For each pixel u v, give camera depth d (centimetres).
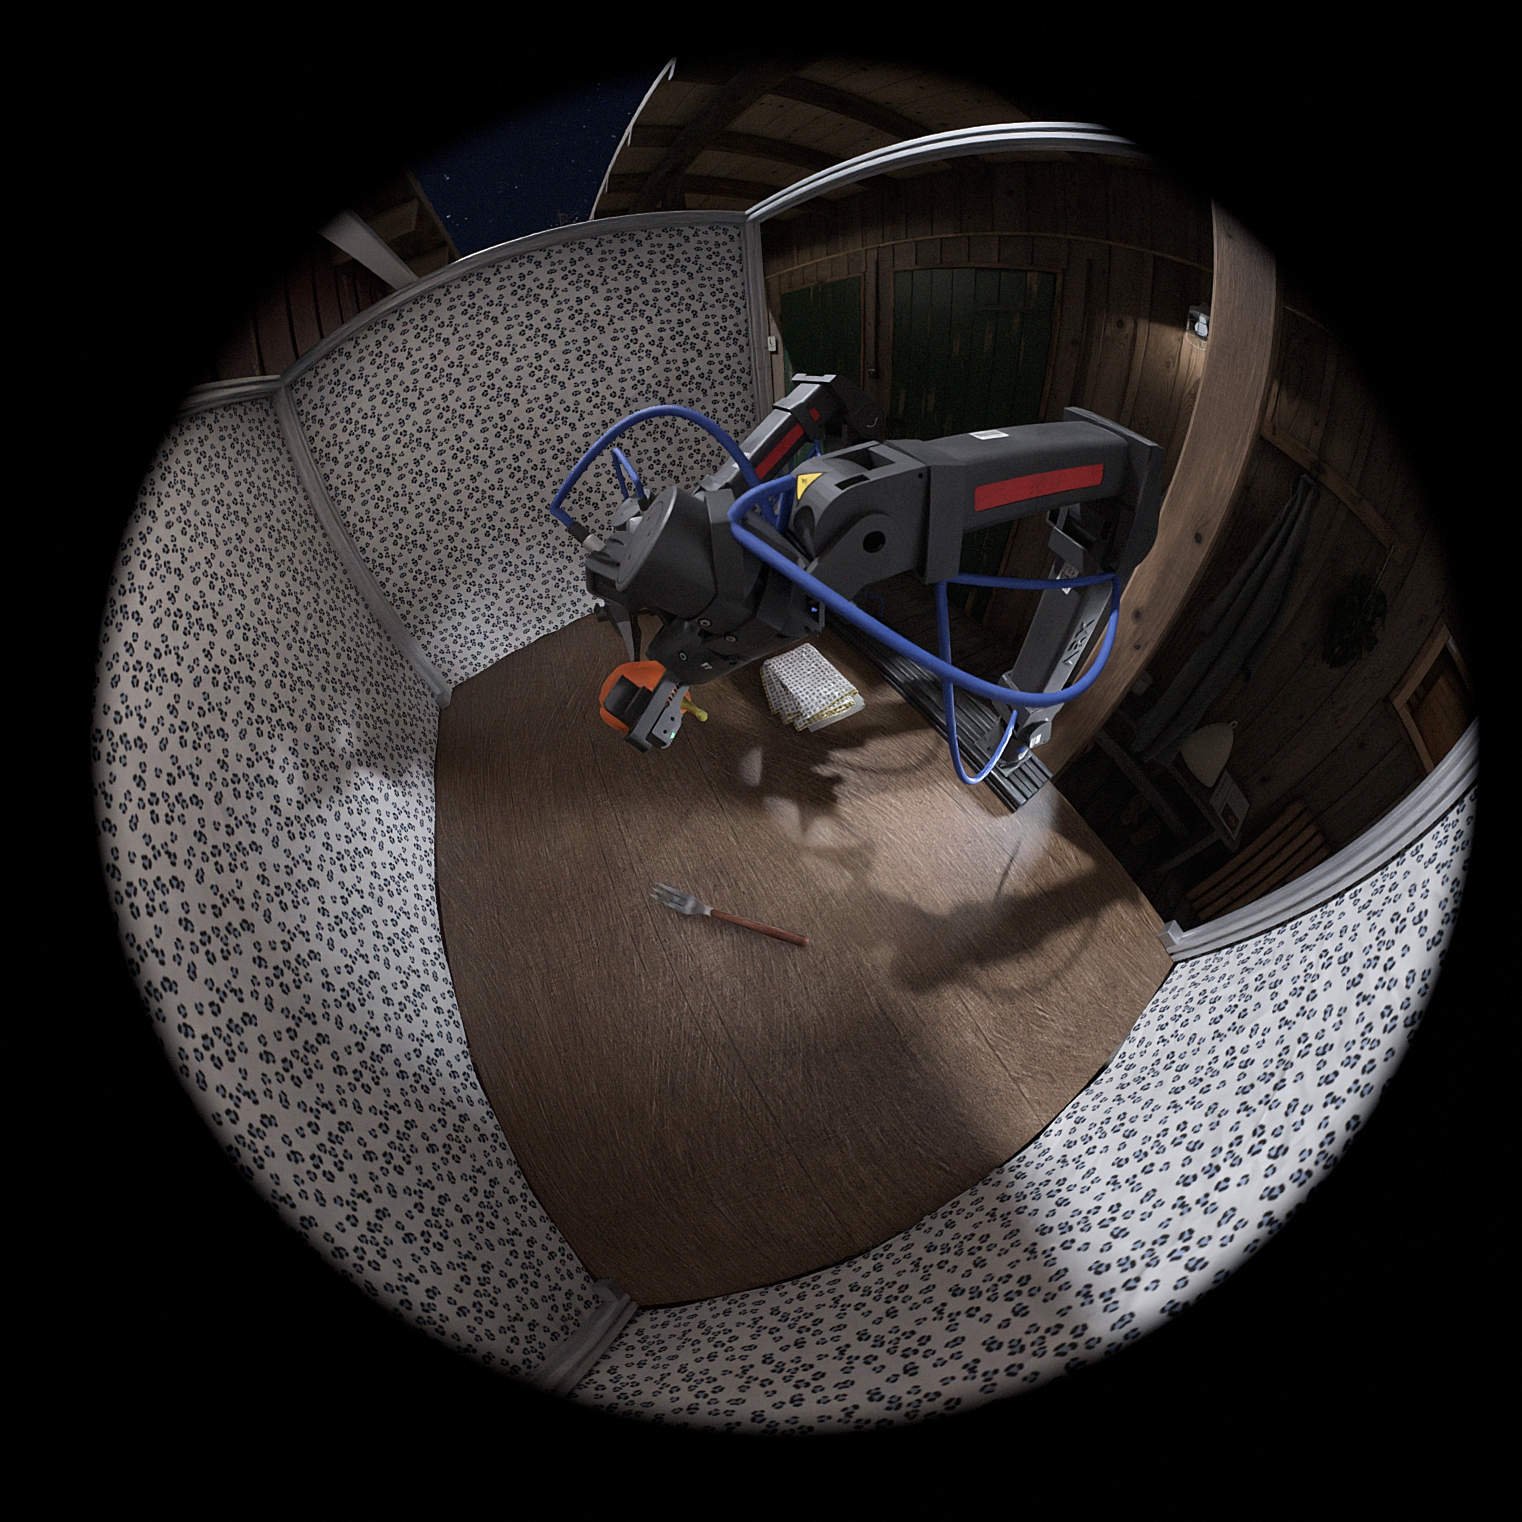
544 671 74.1
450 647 68.1
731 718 63.5
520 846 51.1
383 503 38.5
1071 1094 26.9
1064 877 44.4
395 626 53.6
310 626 29.1
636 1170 25.4
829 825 52.0
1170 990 29.2
